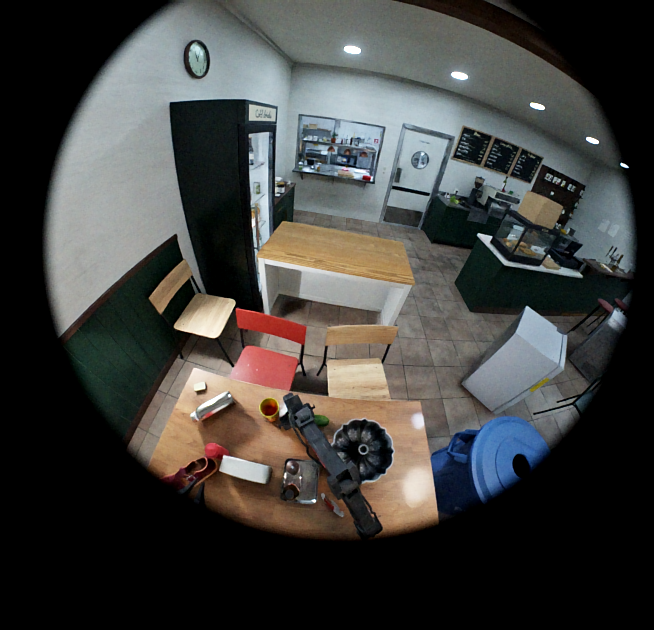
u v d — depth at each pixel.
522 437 0.693
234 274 1.781
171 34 0.818
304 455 0.654
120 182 0.860
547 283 2.228
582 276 2.057
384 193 4.246
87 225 0.696
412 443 0.728
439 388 1.634
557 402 1.382
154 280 1.234
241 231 1.536
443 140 3.631
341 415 0.824
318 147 7.126
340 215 4.576
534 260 2.012
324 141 4.196
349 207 4.463
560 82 1.228
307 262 1.541
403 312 2.425
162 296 1.222
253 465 0.492
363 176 3.902
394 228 4.470
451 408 1.467
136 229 1.039
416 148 3.766
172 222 1.373
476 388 1.523
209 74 1.325
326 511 0.476
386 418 0.827
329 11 1.301
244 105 1.069
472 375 1.549
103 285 0.819
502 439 0.710
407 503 0.507
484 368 1.449
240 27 1.433
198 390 0.778
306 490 0.535
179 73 1.031
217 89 1.495
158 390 1.210
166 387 1.253
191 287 1.700
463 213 3.721
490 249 2.326
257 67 2.022
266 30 1.729
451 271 3.339
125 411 0.856
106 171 0.754
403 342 2.055
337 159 9.787
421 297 2.695
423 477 0.596
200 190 1.371
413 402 0.902
